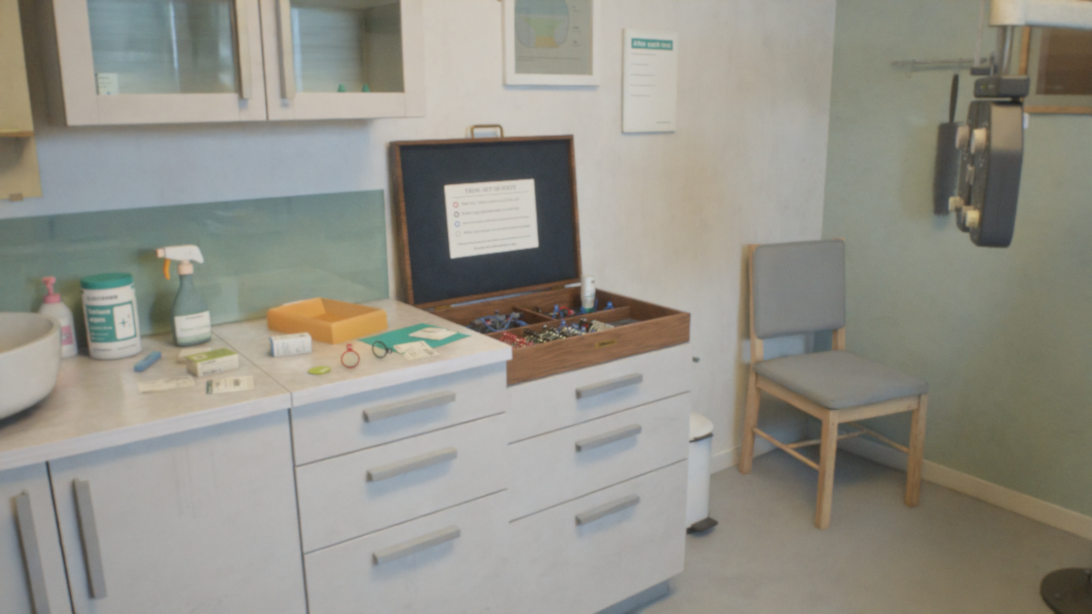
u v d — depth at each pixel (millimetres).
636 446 2199
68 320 1754
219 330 1976
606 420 2114
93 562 1383
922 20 2970
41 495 1339
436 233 2293
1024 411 2879
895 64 3041
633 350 2134
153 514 1455
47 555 1360
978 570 2581
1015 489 2942
